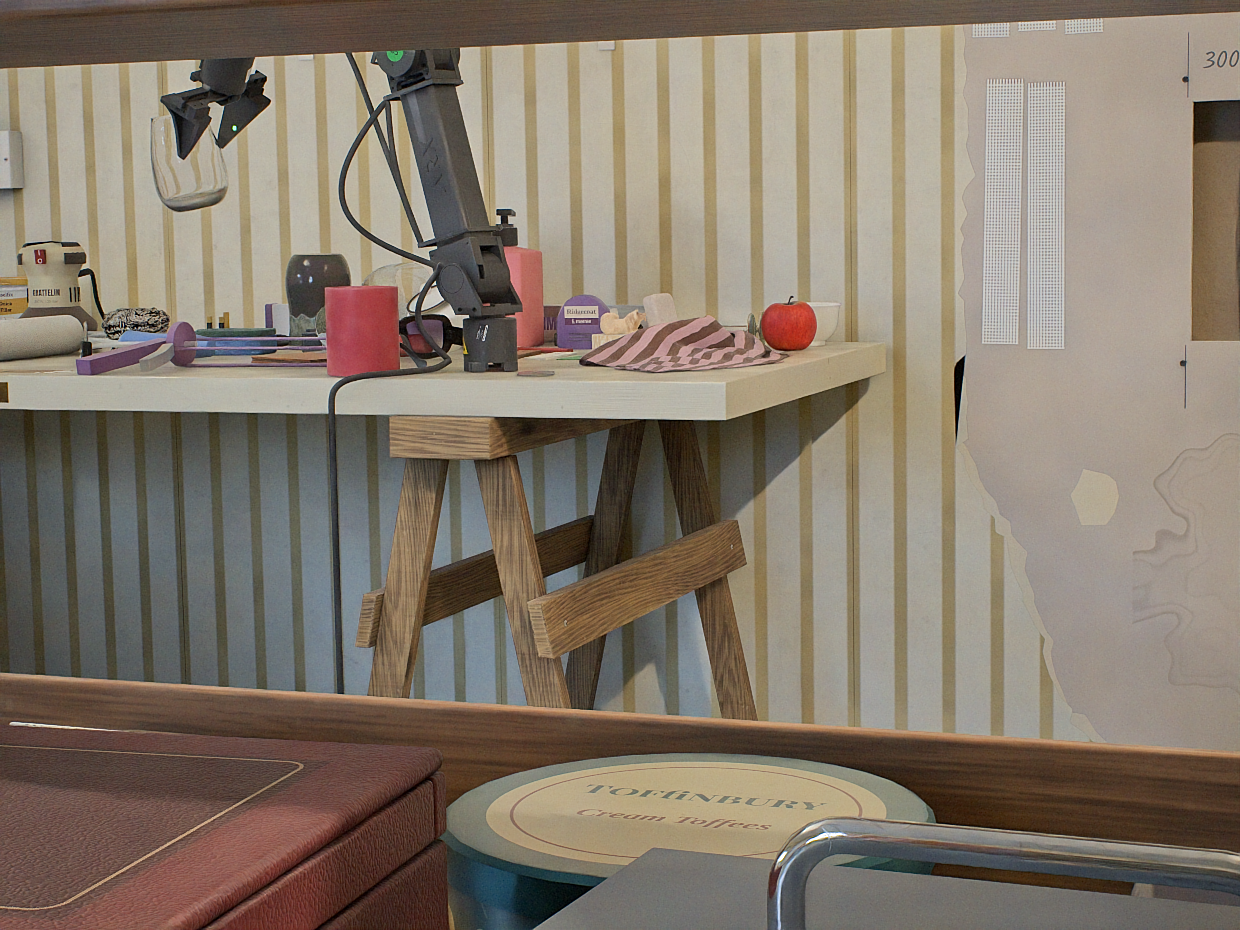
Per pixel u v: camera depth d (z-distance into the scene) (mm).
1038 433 2962
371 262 3269
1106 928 439
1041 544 2976
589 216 3146
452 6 608
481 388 2441
